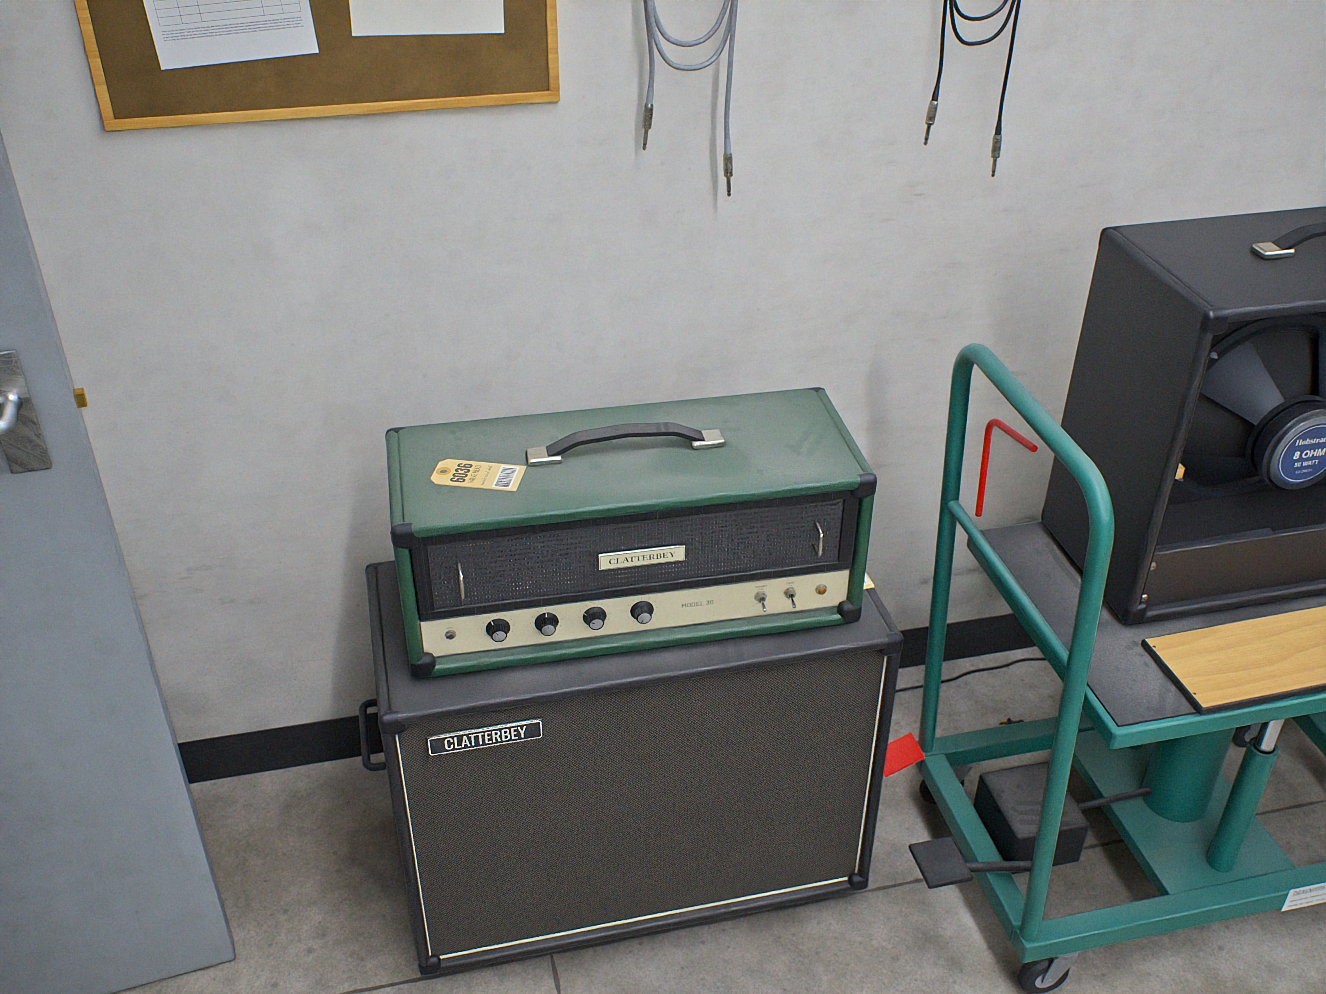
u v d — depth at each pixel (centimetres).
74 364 186.7
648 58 181.6
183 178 175.9
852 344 216.2
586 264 196.8
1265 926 212.9
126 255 179.8
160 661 219.1
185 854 189.3
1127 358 172.2
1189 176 213.4
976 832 209.4
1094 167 208.2
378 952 207.0
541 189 188.6
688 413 176.8
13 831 176.7
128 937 194.5
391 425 204.4
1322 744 229.3
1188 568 179.8
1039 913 188.9
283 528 210.2
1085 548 189.2
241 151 175.7
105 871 186.0
